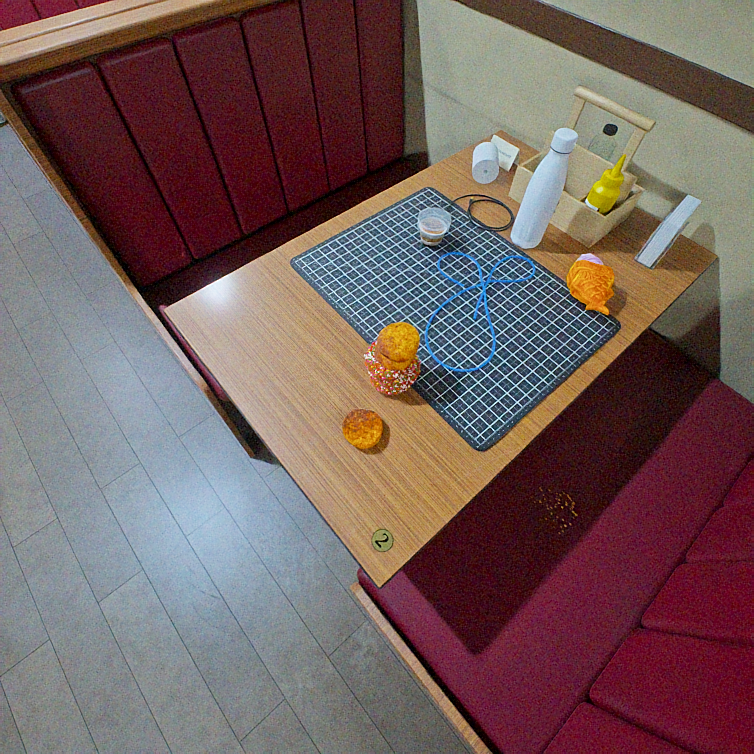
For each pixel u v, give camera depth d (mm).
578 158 969
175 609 1243
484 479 701
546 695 772
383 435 737
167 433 1529
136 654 1182
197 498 1412
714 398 1106
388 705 1137
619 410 1081
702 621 686
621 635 824
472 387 786
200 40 960
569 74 1019
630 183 912
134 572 1291
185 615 1236
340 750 1085
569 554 901
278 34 1060
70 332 1750
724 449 1031
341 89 1266
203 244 1276
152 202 1107
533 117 1153
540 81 1082
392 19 1235
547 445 1028
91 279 1903
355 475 700
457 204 1062
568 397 784
